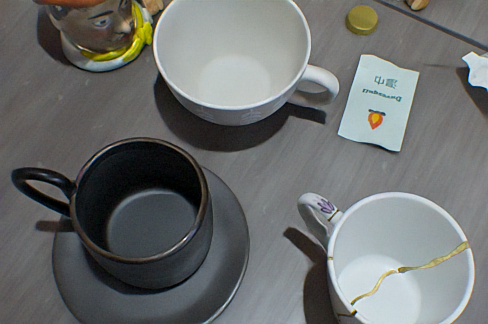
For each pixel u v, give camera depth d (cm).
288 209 49.5
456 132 52.3
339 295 36.5
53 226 48.8
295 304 46.5
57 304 46.4
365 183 50.4
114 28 51.2
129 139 42.3
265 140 51.9
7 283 47.0
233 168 50.9
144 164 45.6
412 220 41.6
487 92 53.9
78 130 52.2
